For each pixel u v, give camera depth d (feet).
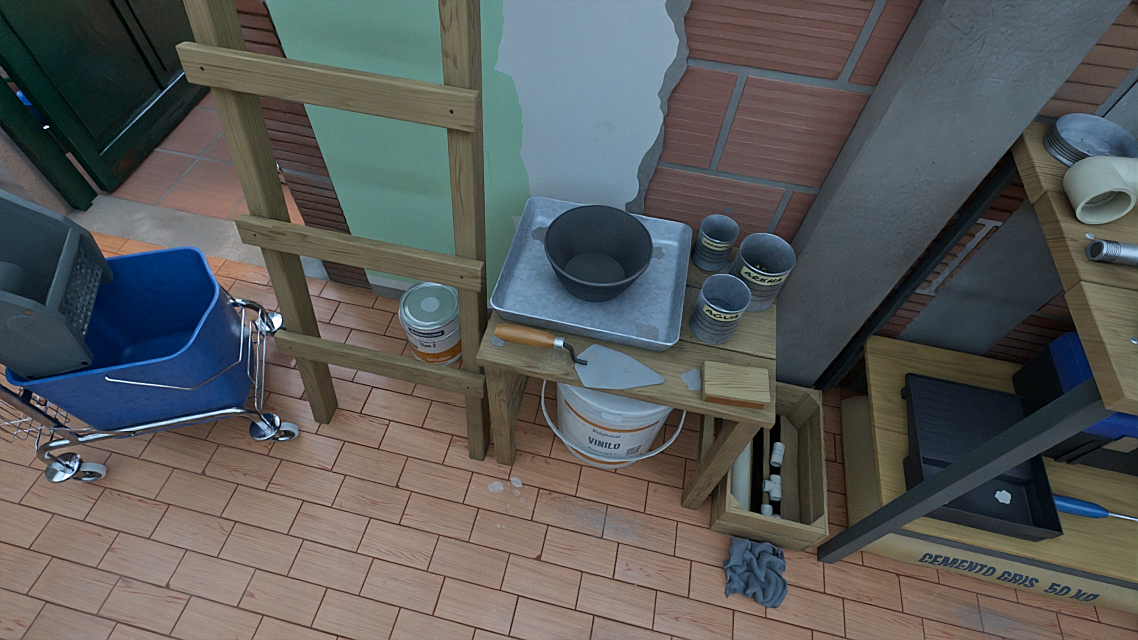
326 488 4.558
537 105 3.514
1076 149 2.679
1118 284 2.317
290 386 5.069
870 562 4.370
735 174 3.651
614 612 4.112
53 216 3.572
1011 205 3.398
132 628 3.954
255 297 5.618
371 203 4.587
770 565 4.284
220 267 5.825
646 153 3.619
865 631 4.095
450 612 4.077
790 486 4.667
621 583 4.225
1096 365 2.164
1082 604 4.248
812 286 3.913
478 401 4.204
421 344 4.938
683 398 3.207
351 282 5.707
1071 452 3.698
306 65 2.691
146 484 4.528
